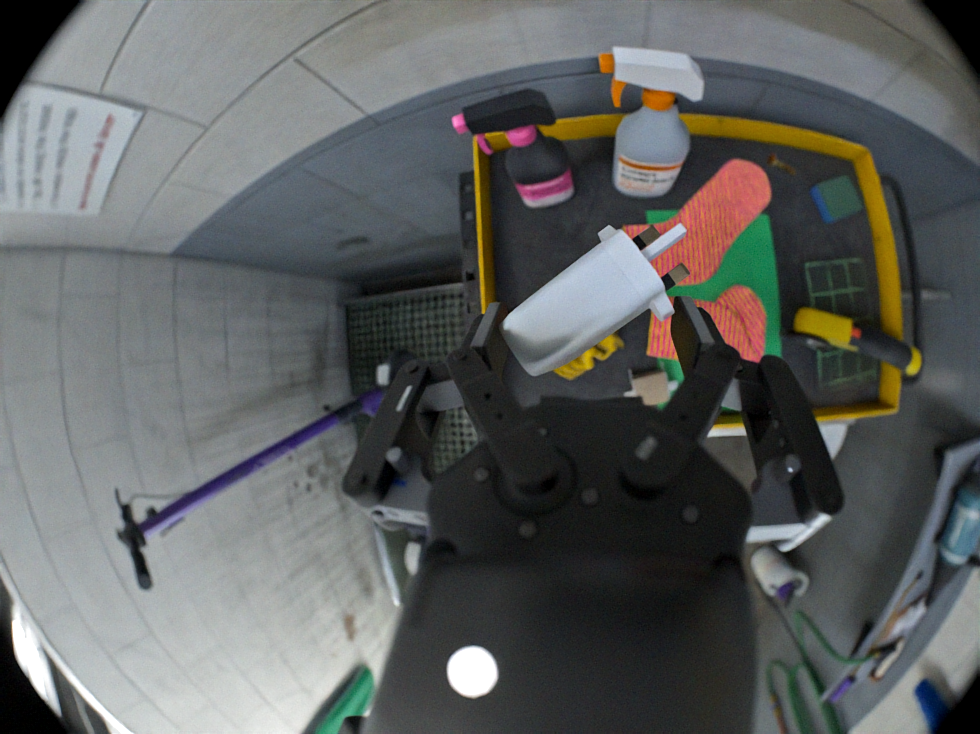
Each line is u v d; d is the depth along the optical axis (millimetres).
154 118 174
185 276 683
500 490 74
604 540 60
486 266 464
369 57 249
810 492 50
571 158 439
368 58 250
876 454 639
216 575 687
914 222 362
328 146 421
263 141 348
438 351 1483
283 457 1091
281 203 576
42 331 222
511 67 301
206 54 136
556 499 69
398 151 485
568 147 437
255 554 873
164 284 612
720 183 372
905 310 490
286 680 778
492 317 136
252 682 626
